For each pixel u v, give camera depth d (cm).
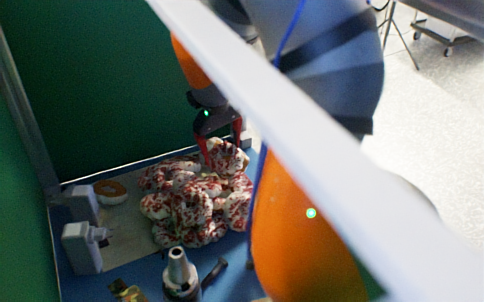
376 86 44.4
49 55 92.2
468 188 213.9
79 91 100.1
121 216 104.1
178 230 93.1
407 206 18.6
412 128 254.7
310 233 42.6
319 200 20.5
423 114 266.4
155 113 113.2
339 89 42.8
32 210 83.3
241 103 26.6
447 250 16.7
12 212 64.9
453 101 278.2
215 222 98.2
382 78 45.2
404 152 236.8
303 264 42.9
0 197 60.0
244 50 30.9
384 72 45.7
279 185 44.9
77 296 86.9
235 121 101.5
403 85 294.7
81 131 106.6
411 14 397.7
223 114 95.9
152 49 102.0
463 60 323.9
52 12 87.4
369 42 43.6
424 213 18.3
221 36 32.8
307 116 24.2
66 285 88.9
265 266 45.8
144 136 116.1
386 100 279.5
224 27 34.2
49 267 83.6
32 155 100.2
